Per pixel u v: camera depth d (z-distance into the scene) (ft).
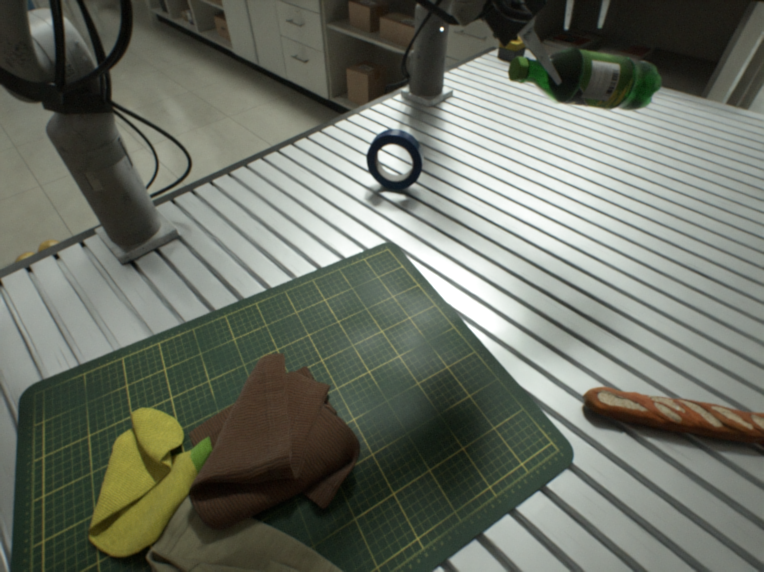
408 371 1.872
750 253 2.407
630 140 3.320
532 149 3.231
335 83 9.150
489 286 2.239
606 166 3.057
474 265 2.350
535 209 2.704
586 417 1.728
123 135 8.893
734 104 7.583
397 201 2.772
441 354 1.933
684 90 4.675
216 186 2.942
